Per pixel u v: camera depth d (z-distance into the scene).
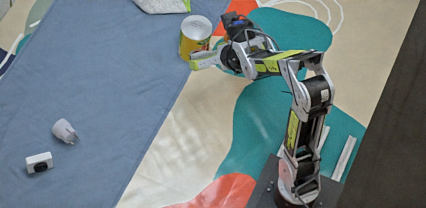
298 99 1.968
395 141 3.324
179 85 2.450
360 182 3.228
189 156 2.348
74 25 2.517
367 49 2.564
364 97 2.484
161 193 2.289
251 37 2.217
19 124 2.350
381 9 2.639
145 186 2.295
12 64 2.437
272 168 2.321
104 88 2.425
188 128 2.388
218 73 2.481
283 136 2.401
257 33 2.233
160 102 2.419
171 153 2.348
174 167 2.328
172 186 2.302
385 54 2.561
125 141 2.352
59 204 2.250
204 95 2.443
